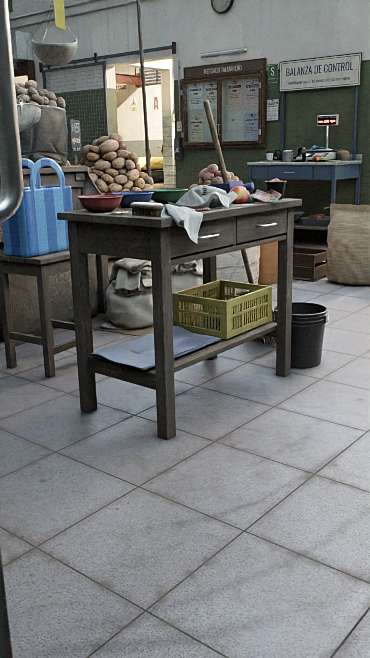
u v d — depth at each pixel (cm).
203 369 307.4
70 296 387.2
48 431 243.2
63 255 295.5
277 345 293.0
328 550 168.2
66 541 174.5
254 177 678.5
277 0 680.1
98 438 236.4
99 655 134.9
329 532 176.0
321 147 653.8
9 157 28.5
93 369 252.8
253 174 678.5
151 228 215.4
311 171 635.1
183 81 769.9
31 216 286.4
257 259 458.3
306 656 133.5
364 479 203.4
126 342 255.8
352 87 649.8
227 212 236.3
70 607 149.3
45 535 177.5
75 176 384.6
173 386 231.1
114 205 235.6
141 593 153.5
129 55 823.1
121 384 290.1
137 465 215.6
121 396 276.1
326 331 365.5
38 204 289.2
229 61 732.8
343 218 480.1
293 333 300.6
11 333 309.2
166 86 1008.3
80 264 243.6
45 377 301.3
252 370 304.5
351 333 360.6
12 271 298.0
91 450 227.1
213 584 156.1
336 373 298.1
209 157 779.4
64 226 304.5
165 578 158.6
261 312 288.1
